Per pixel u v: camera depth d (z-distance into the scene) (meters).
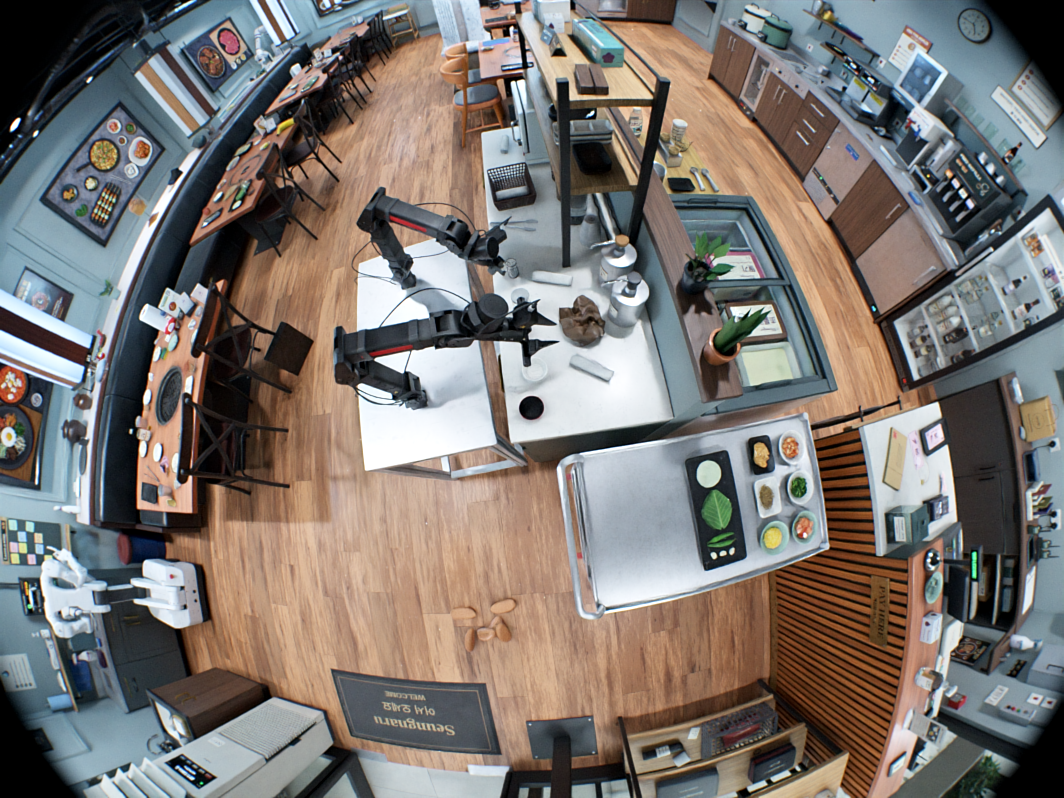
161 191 2.045
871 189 1.509
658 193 0.918
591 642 1.608
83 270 1.260
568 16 0.711
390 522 1.862
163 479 1.272
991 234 0.751
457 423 1.024
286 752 1.016
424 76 3.265
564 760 1.216
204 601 1.717
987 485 0.993
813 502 0.924
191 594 1.614
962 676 0.568
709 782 0.831
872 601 0.771
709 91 2.777
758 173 2.351
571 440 1.140
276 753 0.949
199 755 0.626
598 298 1.112
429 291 1.152
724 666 1.478
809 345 1.075
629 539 0.964
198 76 1.872
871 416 1.748
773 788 0.582
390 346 0.651
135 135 1.354
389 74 3.454
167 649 1.424
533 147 1.212
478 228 2.337
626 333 1.073
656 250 0.881
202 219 1.863
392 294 1.165
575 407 1.027
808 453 0.968
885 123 1.316
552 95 0.576
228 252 2.370
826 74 1.634
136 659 1.066
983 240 0.837
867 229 1.703
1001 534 0.802
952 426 1.348
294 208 2.701
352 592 1.763
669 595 0.906
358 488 1.927
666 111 2.646
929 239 1.165
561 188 0.798
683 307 0.813
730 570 0.905
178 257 2.073
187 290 2.008
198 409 1.282
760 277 1.256
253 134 2.734
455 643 1.655
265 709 1.316
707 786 0.824
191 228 2.179
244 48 2.386
